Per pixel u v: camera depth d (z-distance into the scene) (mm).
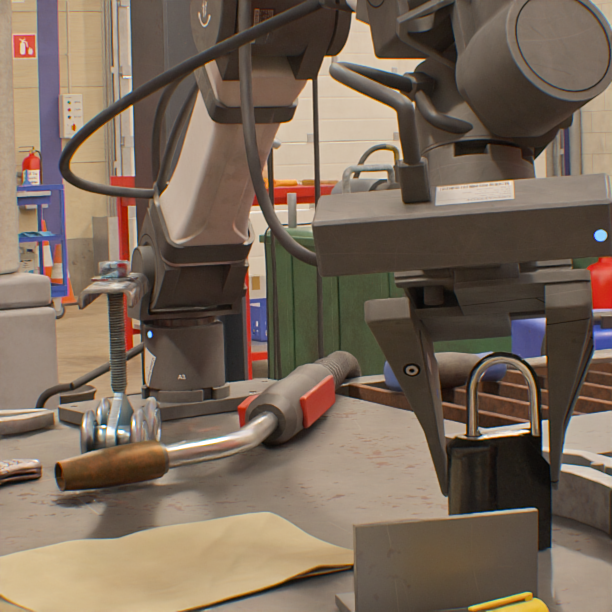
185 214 1128
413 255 649
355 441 1083
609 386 1292
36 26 11965
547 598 683
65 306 11421
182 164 1131
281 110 1052
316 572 735
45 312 2368
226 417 1198
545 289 688
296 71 1027
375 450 1048
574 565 736
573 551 763
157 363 1211
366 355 4848
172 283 1169
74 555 744
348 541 801
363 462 1008
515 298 714
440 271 706
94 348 8796
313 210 13213
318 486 938
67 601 691
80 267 12296
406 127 634
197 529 784
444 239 644
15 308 2379
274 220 897
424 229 643
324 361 1257
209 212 1122
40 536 825
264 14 981
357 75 659
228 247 1155
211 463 1018
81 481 923
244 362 3852
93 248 12339
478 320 753
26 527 846
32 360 2362
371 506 880
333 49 1017
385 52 769
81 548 752
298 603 690
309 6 840
